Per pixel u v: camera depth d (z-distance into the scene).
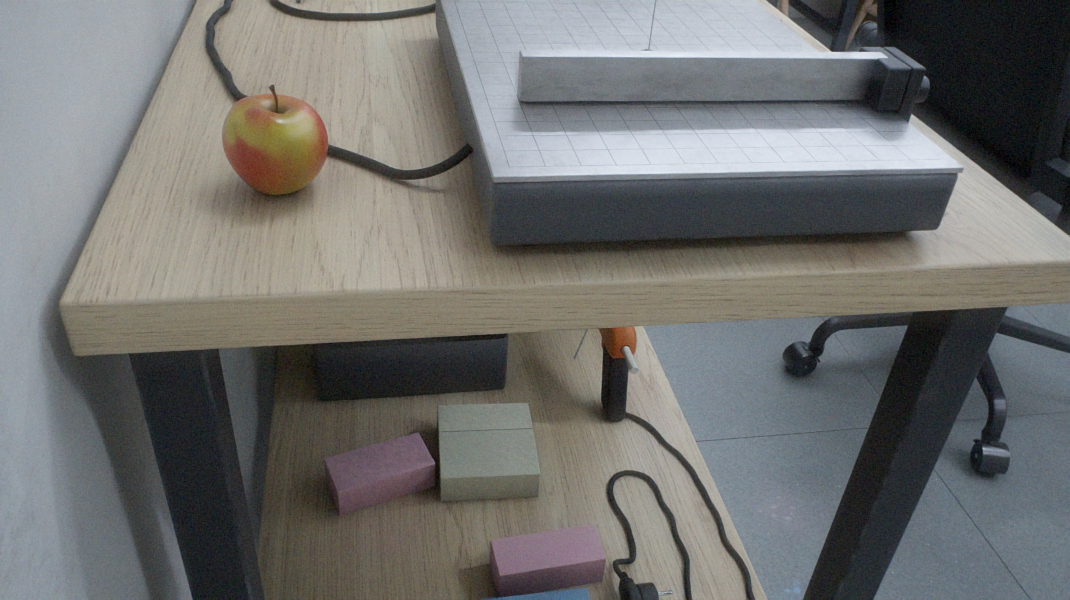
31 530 0.378
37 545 0.384
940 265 0.522
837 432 1.602
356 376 1.170
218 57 0.698
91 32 0.541
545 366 1.282
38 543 0.385
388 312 0.468
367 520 1.025
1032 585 1.345
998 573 1.360
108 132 0.566
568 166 0.476
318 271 0.470
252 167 0.504
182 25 0.814
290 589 0.941
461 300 0.472
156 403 0.500
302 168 0.513
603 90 0.548
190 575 0.587
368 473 1.031
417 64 0.733
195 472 0.535
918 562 1.367
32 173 0.436
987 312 0.578
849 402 1.674
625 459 1.137
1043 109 1.270
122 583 0.548
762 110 0.562
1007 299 0.546
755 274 0.500
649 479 1.103
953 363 0.601
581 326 0.498
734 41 0.674
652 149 0.502
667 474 1.120
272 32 0.773
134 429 0.592
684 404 1.635
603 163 0.482
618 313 0.497
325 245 0.491
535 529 1.032
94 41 0.546
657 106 0.556
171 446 0.520
